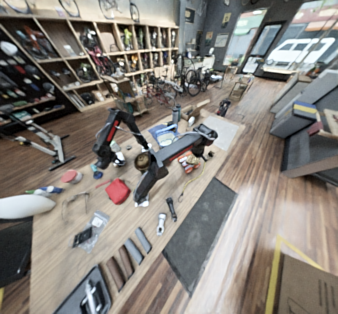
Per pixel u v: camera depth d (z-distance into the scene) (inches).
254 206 46.56
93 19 86.47
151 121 100.80
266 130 85.79
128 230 18.03
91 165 27.55
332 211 43.56
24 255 32.05
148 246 15.73
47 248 16.43
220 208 46.58
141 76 155.74
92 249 16.31
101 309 12.27
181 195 21.99
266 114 104.63
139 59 137.11
